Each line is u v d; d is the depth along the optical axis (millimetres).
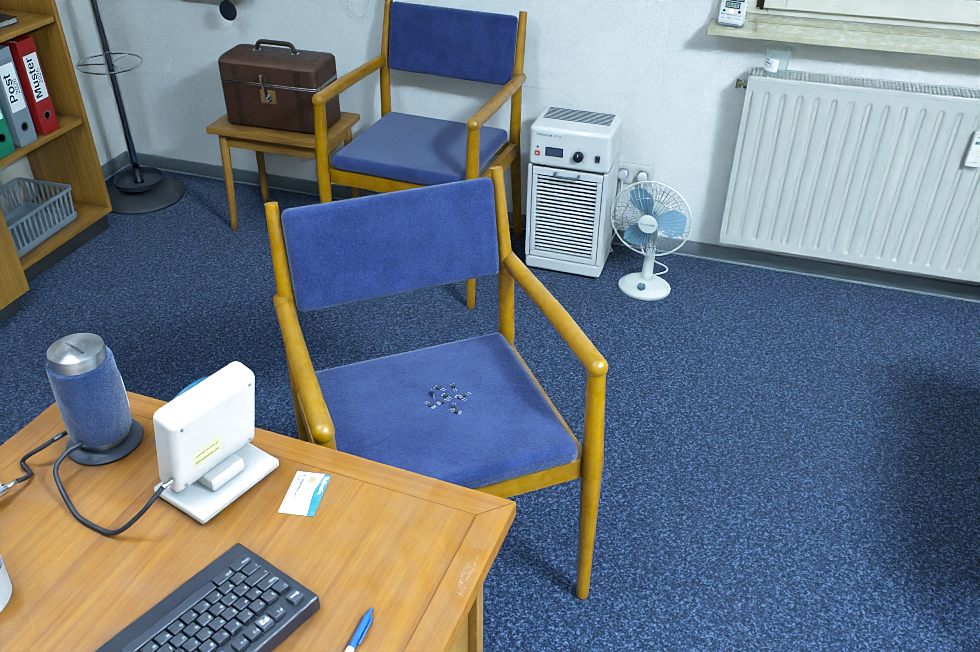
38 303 3072
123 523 1281
